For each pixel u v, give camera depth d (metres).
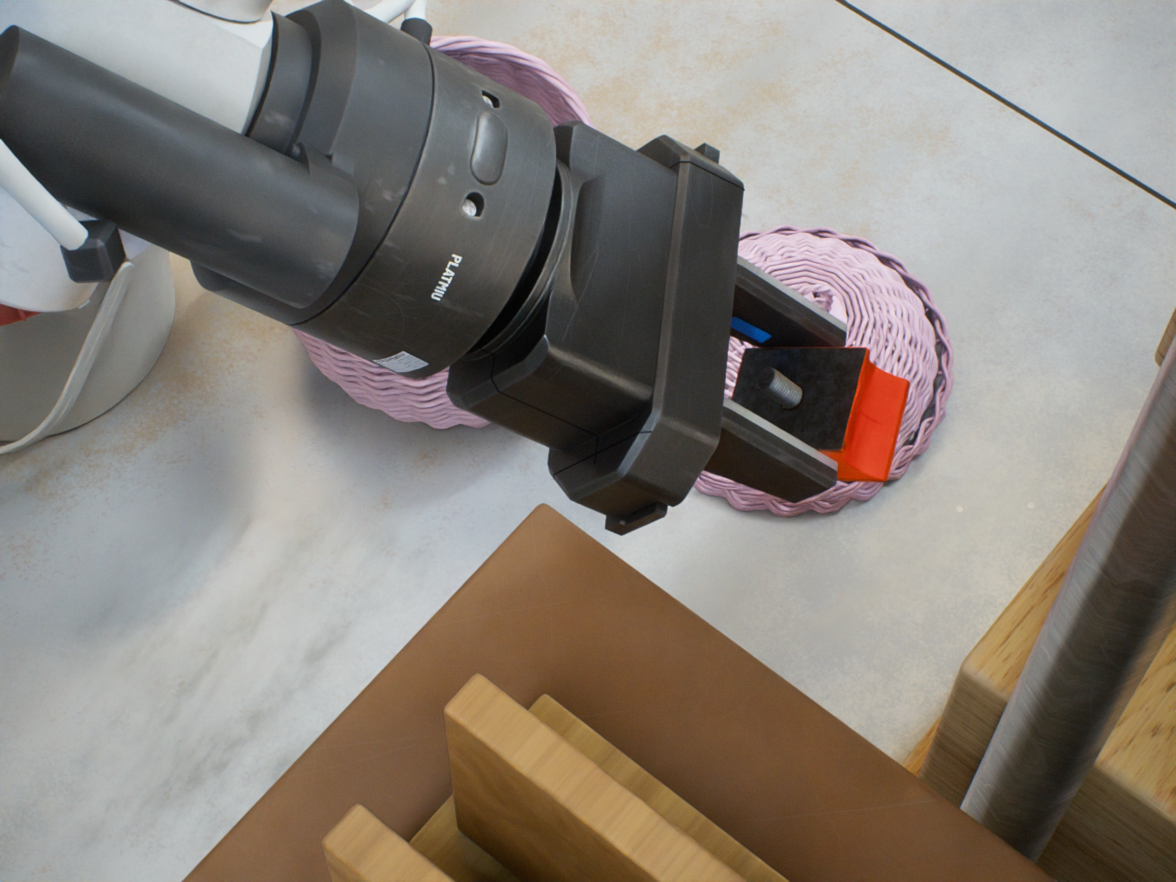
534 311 0.621
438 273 0.593
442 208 0.587
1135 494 0.742
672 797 0.819
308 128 0.572
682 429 0.632
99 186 0.526
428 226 0.586
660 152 0.679
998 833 1.010
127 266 1.639
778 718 0.852
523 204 0.599
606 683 0.858
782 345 0.712
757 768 0.842
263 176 0.544
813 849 0.826
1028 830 0.997
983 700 1.068
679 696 0.856
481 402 0.637
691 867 0.687
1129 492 0.745
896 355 1.764
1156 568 0.767
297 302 0.563
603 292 0.632
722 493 1.777
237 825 0.829
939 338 1.838
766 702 0.855
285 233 0.546
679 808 0.817
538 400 0.632
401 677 0.859
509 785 0.723
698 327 0.647
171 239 0.541
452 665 0.861
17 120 0.512
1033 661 0.889
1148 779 1.032
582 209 0.633
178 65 0.553
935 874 0.822
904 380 0.705
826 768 0.842
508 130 0.603
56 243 0.574
